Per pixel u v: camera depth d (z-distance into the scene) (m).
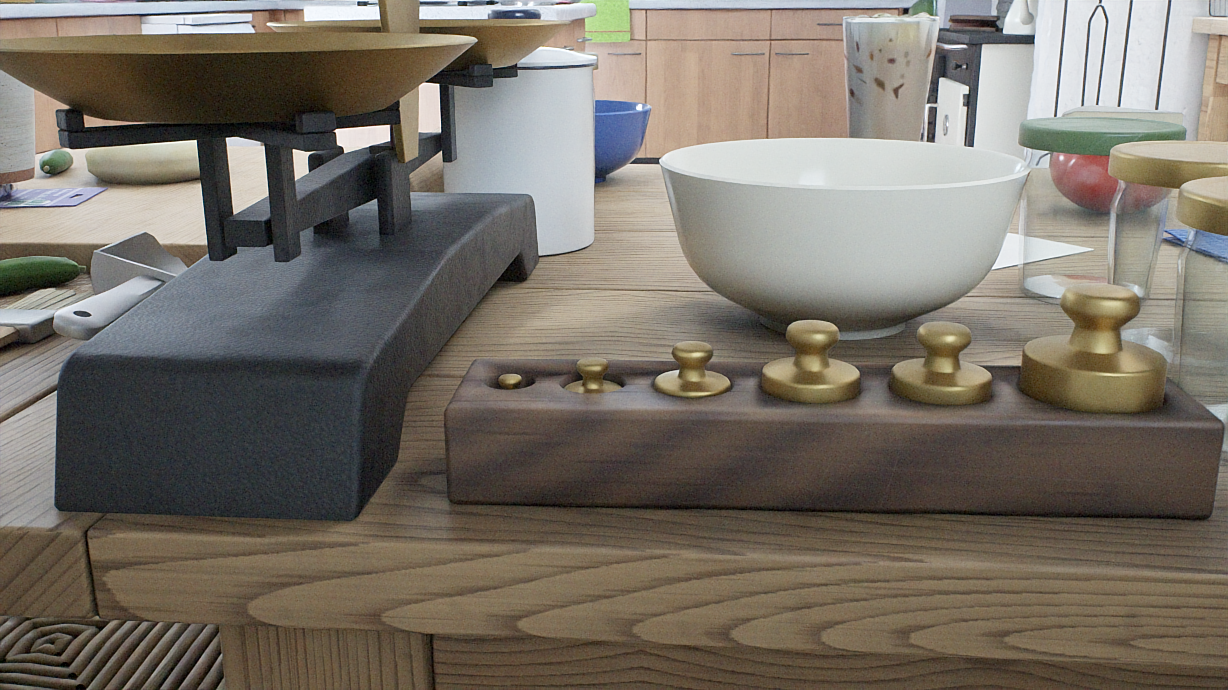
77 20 4.134
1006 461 0.398
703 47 5.777
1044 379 0.408
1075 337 0.414
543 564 0.385
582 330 0.630
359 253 0.525
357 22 0.746
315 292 0.476
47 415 0.505
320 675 0.476
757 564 0.378
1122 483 0.398
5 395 0.531
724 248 0.580
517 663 0.470
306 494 0.404
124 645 0.912
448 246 0.537
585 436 0.404
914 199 0.538
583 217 0.822
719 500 0.408
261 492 0.405
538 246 0.803
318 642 0.472
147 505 0.409
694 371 0.423
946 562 0.373
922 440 0.398
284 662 0.476
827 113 5.813
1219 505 0.413
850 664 0.457
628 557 0.381
